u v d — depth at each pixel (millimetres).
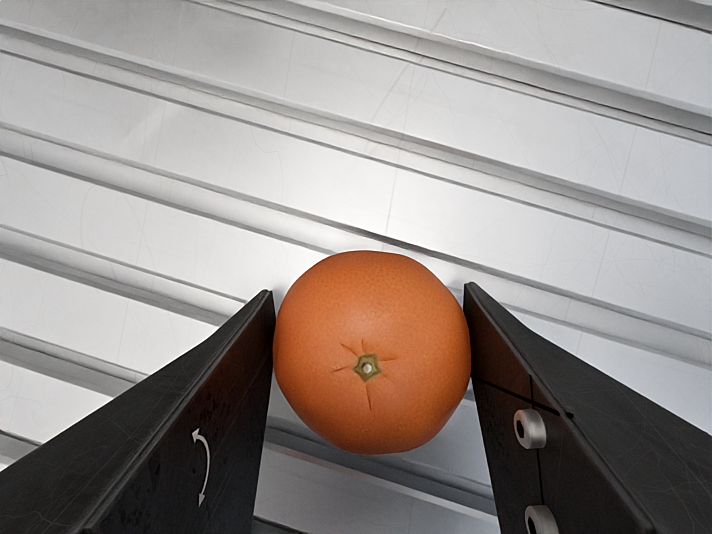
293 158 122
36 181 127
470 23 120
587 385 61
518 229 119
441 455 120
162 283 137
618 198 119
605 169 118
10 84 127
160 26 124
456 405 92
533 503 67
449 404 89
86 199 126
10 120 127
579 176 118
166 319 125
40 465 52
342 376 85
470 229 120
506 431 78
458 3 120
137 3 125
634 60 117
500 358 79
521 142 119
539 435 61
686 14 123
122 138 125
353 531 122
